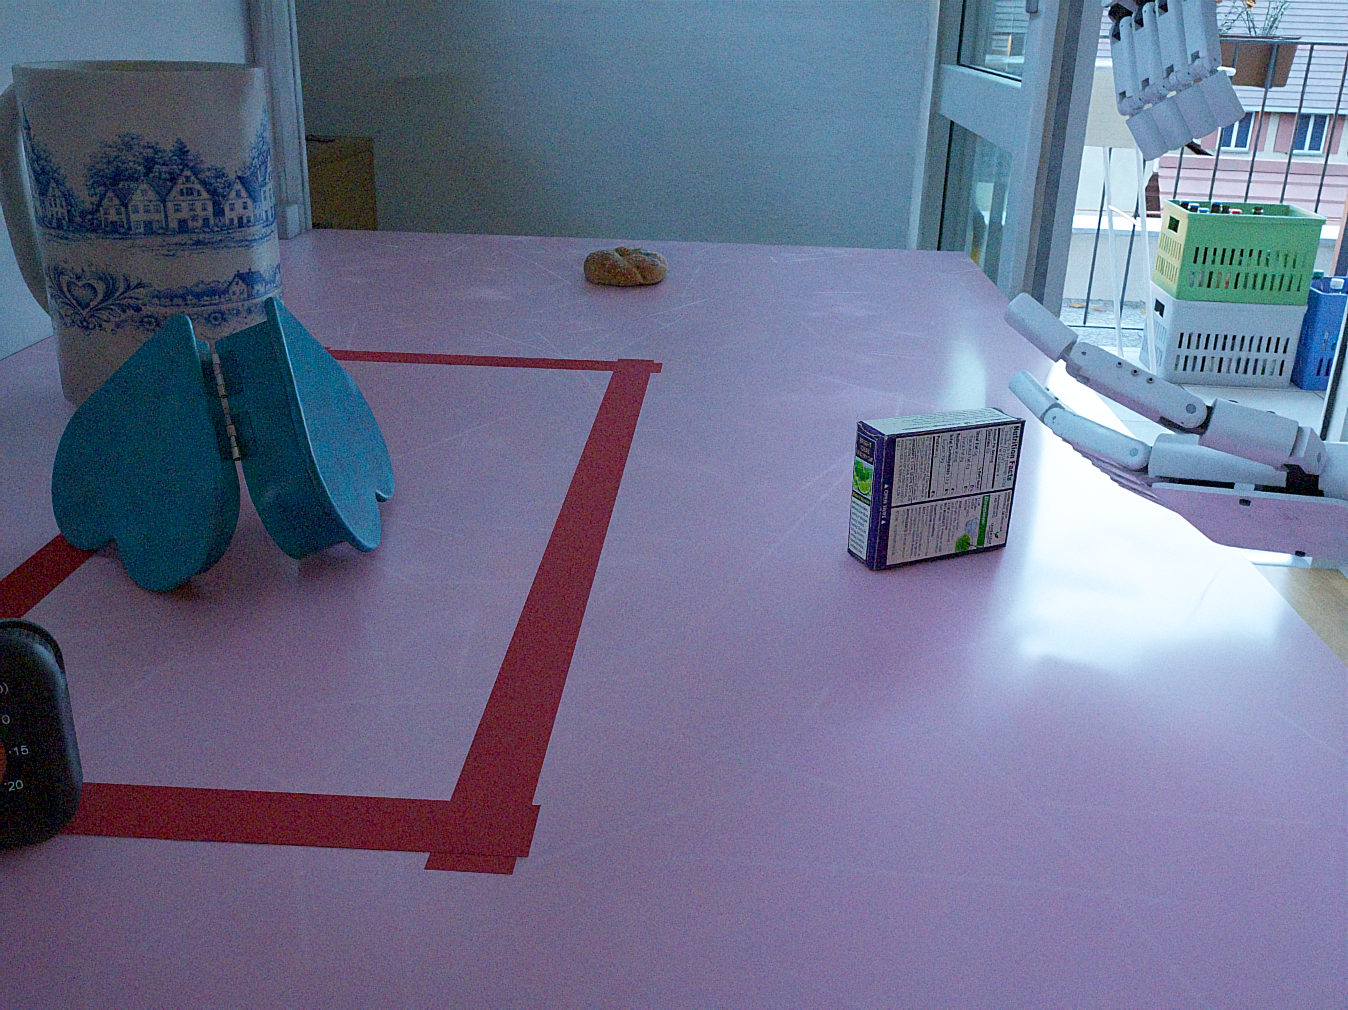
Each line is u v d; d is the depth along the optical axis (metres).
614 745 0.479
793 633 0.570
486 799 0.444
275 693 0.508
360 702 0.503
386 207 2.296
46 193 0.772
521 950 0.374
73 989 0.354
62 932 0.376
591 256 1.277
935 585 0.622
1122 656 0.558
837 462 0.787
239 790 0.445
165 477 0.593
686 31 2.139
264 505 0.591
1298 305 3.740
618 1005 0.355
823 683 0.528
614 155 2.225
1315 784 0.467
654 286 1.267
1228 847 0.430
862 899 0.400
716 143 2.201
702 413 0.875
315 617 0.571
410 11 2.167
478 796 0.446
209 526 0.567
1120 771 0.472
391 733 0.483
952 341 1.088
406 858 0.413
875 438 0.615
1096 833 0.436
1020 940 0.384
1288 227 3.658
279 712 0.495
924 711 0.509
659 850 0.420
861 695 0.520
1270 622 0.593
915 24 2.102
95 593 0.588
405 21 2.174
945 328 1.132
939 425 0.628
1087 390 0.956
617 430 0.834
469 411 0.865
